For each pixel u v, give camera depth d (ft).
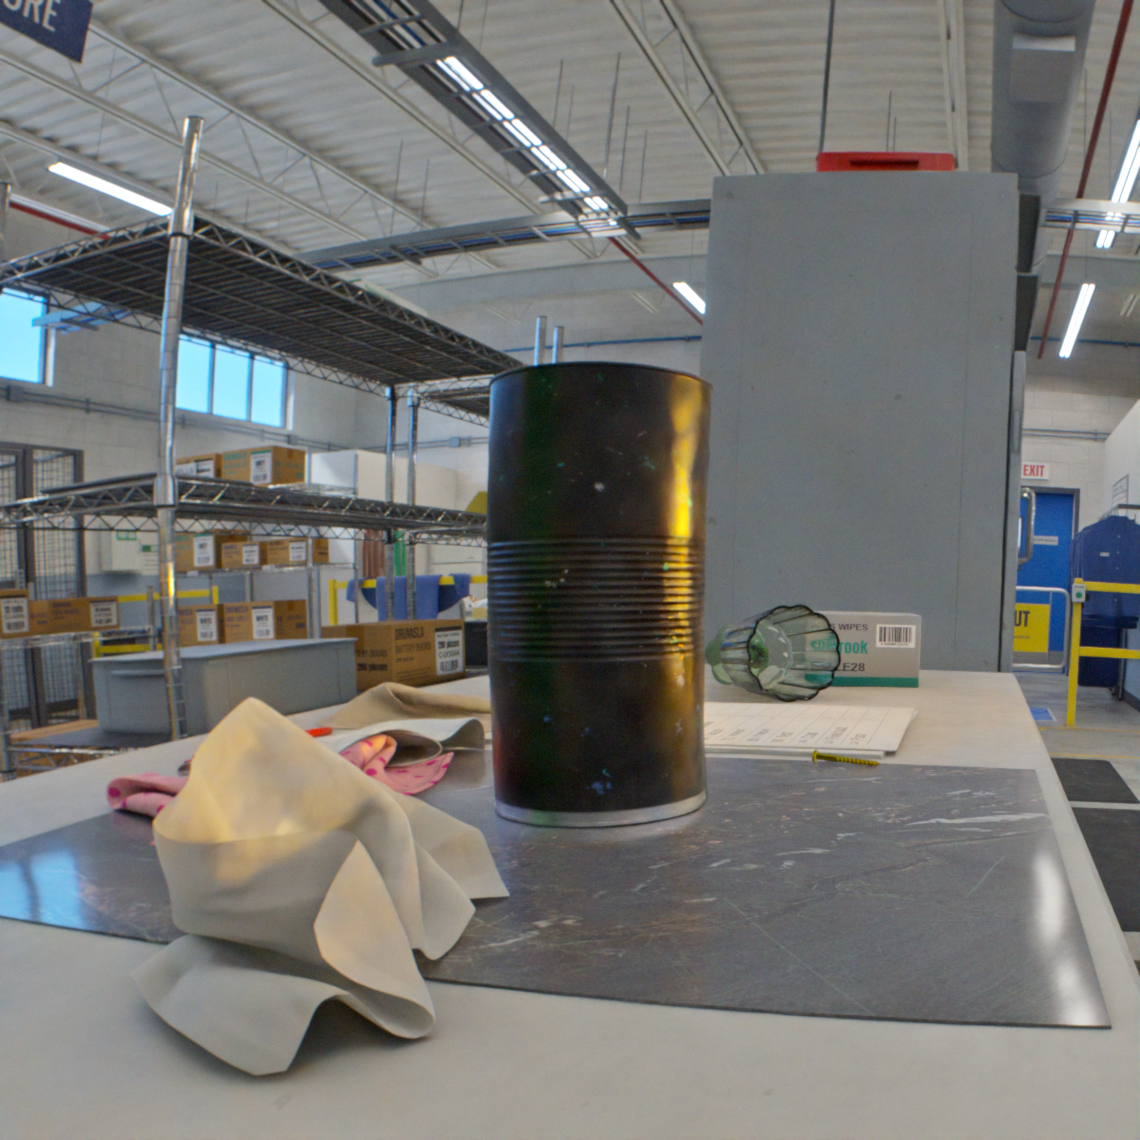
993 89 11.750
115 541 20.608
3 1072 0.483
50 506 3.436
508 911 0.904
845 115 18.352
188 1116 0.484
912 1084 0.628
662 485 1.195
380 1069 0.581
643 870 1.067
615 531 1.167
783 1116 0.578
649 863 1.096
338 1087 0.550
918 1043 0.689
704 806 1.396
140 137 14.579
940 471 4.021
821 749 1.889
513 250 26.111
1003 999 0.765
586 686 1.201
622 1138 0.537
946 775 1.702
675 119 18.335
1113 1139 0.565
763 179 3.709
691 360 31.299
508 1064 0.611
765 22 14.429
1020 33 9.531
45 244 16.248
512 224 15.651
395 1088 0.560
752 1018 0.716
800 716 2.340
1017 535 4.092
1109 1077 0.645
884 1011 0.734
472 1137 0.518
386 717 2.178
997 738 2.187
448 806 1.328
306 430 29.086
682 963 0.806
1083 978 0.812
